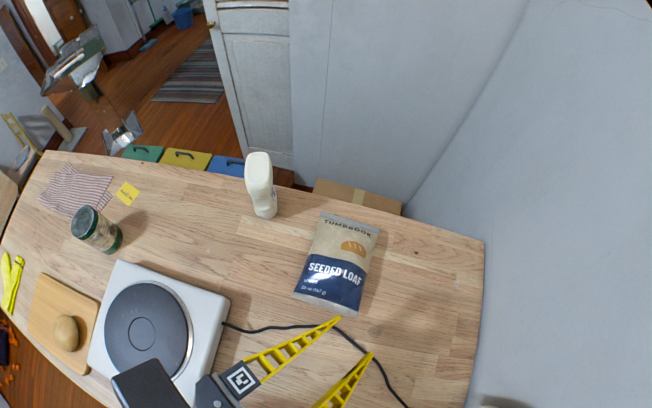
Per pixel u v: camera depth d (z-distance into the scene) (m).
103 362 0.372
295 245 0.508
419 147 0.906
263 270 0.492
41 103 1.422
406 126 0.835
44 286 0.460
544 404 0.202
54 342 0.413
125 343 0.377
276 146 1.450
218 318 0.410
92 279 0.483
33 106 1.341
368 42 0.582
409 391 0.409
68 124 1.863
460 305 0.461
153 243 0.512
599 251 0.182
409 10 0.447
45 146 1.671
